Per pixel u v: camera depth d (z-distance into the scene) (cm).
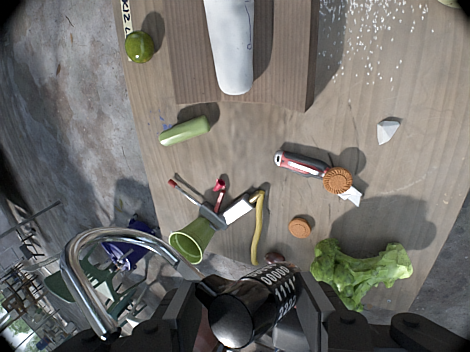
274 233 53.1
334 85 34.9
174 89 40.3
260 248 57.2
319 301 8.7
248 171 48.7
